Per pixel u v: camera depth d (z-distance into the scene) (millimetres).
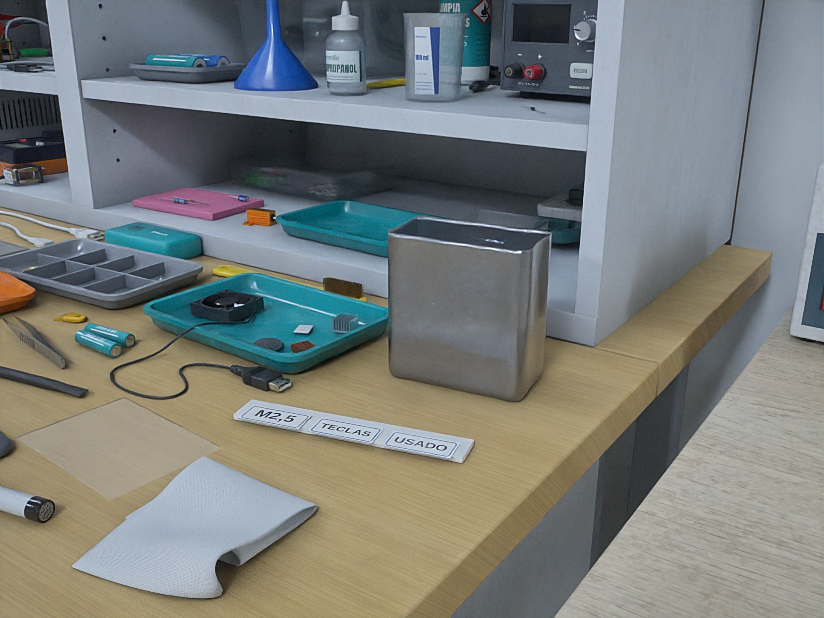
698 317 673
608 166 570
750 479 443
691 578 366
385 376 562
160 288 703
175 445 471
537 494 440
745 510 416
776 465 457
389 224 846
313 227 776
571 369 575
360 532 396
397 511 413
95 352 596
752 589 360
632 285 658
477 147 1024
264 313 668
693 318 671
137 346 607
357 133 1121
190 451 465
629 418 551
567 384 552
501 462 458
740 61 794
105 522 402
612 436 529
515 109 655
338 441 478
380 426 487
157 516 399
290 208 922
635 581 364
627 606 349
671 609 347
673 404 887
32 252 780
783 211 870
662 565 375
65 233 900
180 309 661
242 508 395
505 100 715
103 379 554
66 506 415
